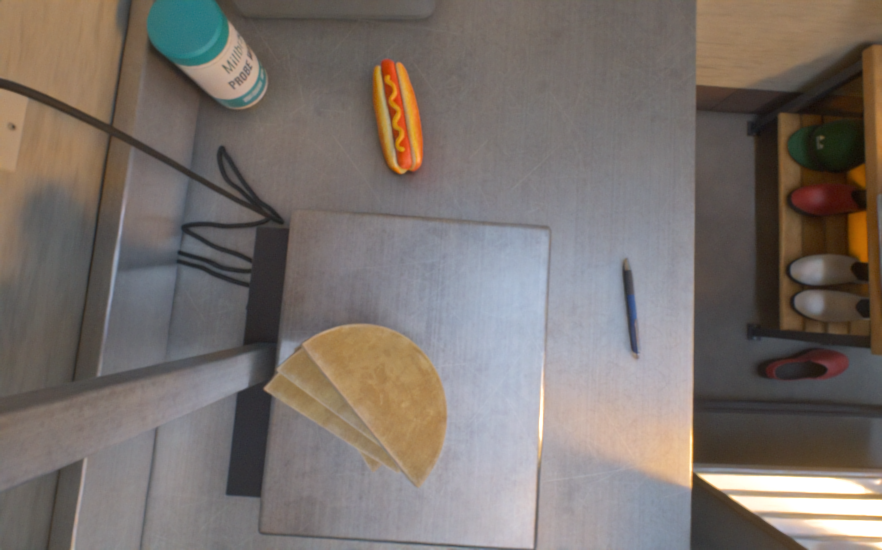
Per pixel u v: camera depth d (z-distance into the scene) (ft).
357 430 1.077
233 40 1.489
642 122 1.793
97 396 0.748
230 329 1.690
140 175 1.467
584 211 1.752
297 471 1.421
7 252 1.133
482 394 1.452
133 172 1.434
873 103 3.353
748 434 4.485
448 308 1.479
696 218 4.707
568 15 1.836
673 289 1.725
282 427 1.434
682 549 1.627
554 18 1.834
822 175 4.273
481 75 1.805
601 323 1.708
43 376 1.261
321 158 1.762
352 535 1.403
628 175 1.769
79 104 1.317
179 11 1.401
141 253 1.498
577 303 1.715
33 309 1.216
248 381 1.342
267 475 1.419
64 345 1.324
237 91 1.648
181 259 1.715
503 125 1.785
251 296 1.612
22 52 1.135
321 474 1.421
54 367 1.295
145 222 1.507
